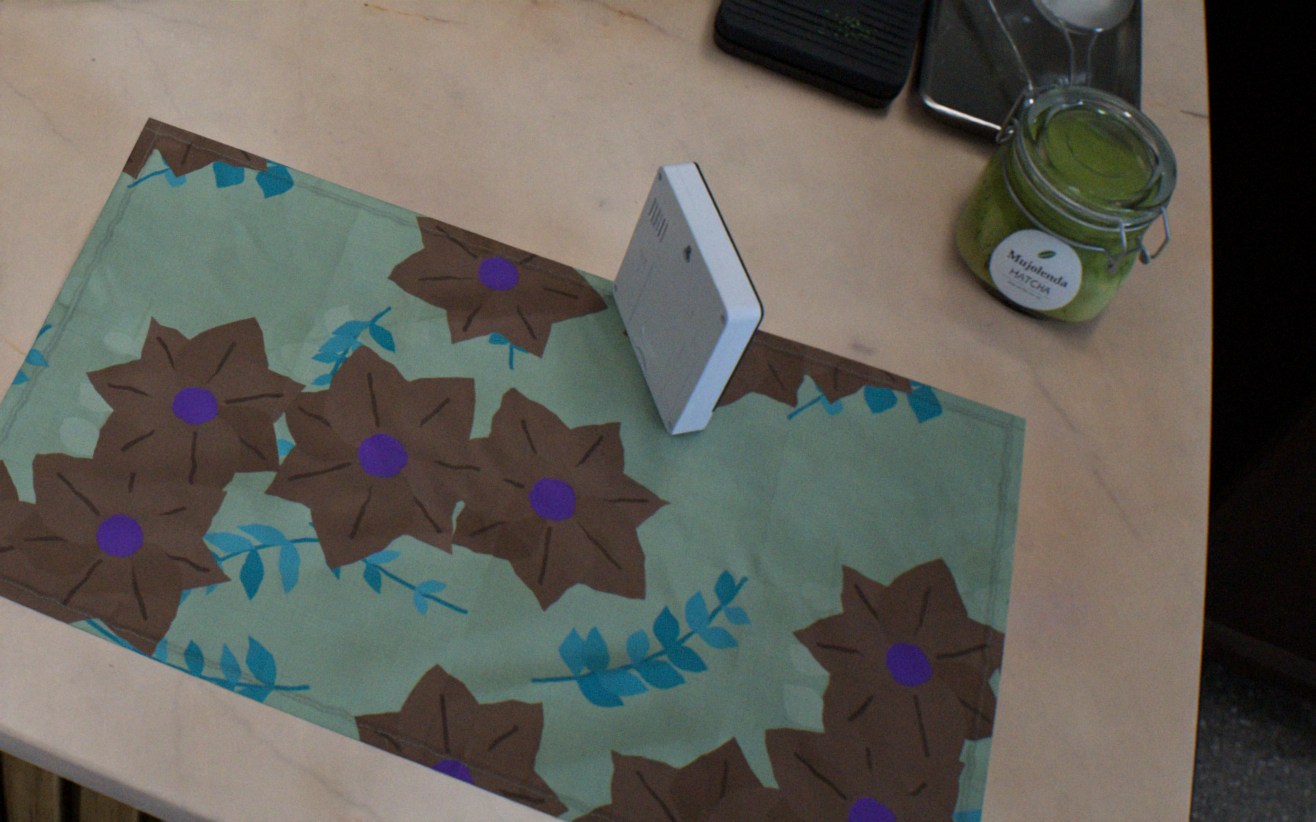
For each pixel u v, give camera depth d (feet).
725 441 2.848
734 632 2.607
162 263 3.099
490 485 2.794
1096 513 2.737
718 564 2.689
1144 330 2.999
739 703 2.524
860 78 3.318
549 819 2.409
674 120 3.350
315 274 3.086
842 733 2.484
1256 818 5.391
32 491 2.783
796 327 3.012
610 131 3.328
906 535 2.717
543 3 3.567
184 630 2.619
